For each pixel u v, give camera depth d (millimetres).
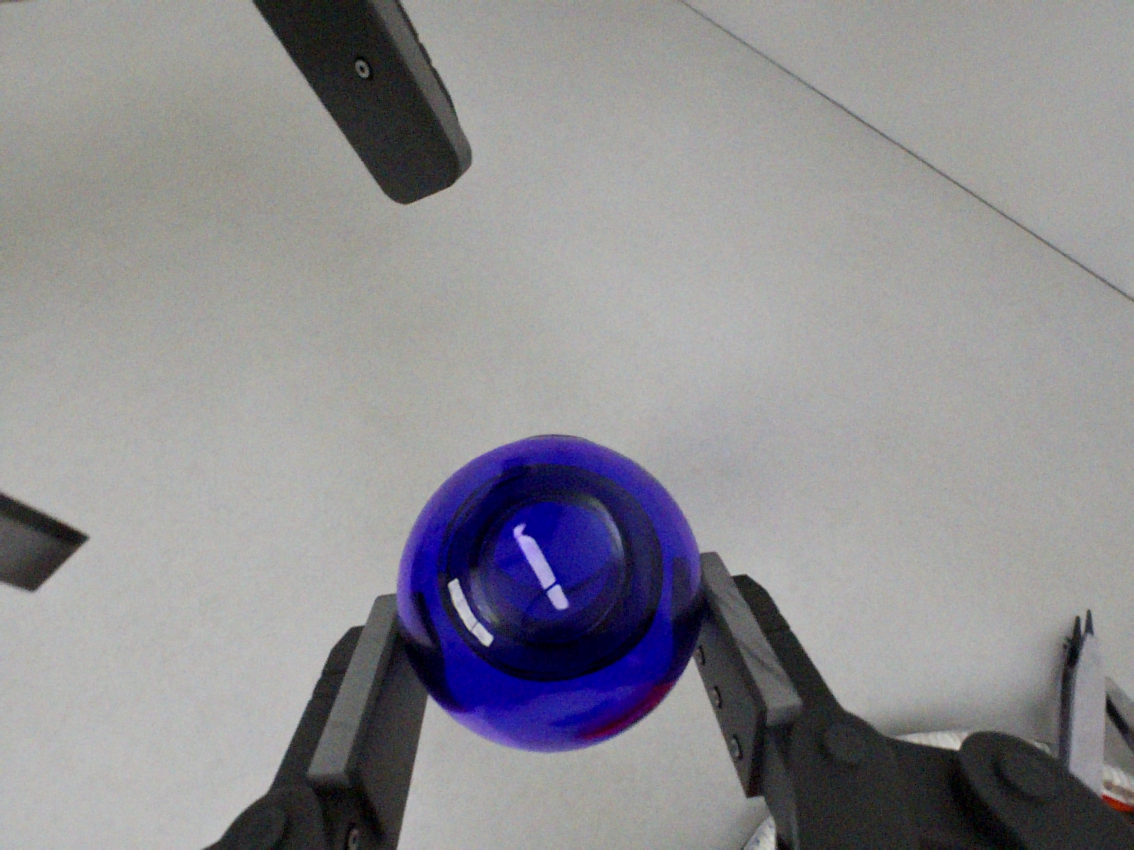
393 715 80
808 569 262
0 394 289
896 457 302
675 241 398
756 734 71
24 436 276
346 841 64
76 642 225
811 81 551
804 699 73
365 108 91
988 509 287
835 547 269
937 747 65
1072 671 233
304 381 306
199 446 279
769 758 70
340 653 89
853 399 324
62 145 418
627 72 547
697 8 645
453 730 215
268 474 273
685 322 352
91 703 213
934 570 266
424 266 366
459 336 333
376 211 396
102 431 281
